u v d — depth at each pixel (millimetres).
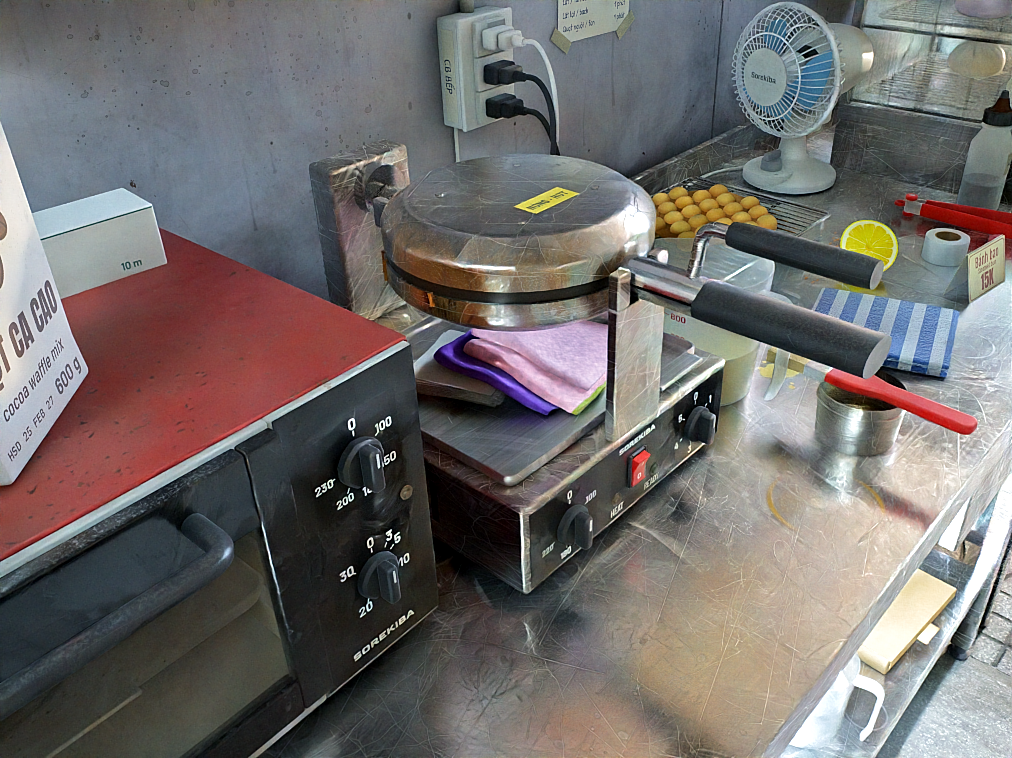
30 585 395
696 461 834
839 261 534
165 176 820
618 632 667
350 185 802
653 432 744
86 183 769
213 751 518
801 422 880
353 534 569
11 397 443
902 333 982
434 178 731
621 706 613
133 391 509
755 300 592
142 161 799
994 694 1578
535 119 1168
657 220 1165
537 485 664
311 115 913
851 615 674
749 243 569
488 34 978
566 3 1134
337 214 804
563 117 1208
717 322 599
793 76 1292
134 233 627
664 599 693
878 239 1120
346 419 530
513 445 702
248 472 470
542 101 1166
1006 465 993
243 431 479
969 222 1227
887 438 823
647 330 681
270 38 851
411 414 573
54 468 452
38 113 722
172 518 441
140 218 626
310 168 799
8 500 432
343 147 956
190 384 514
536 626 675
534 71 1135
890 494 787
